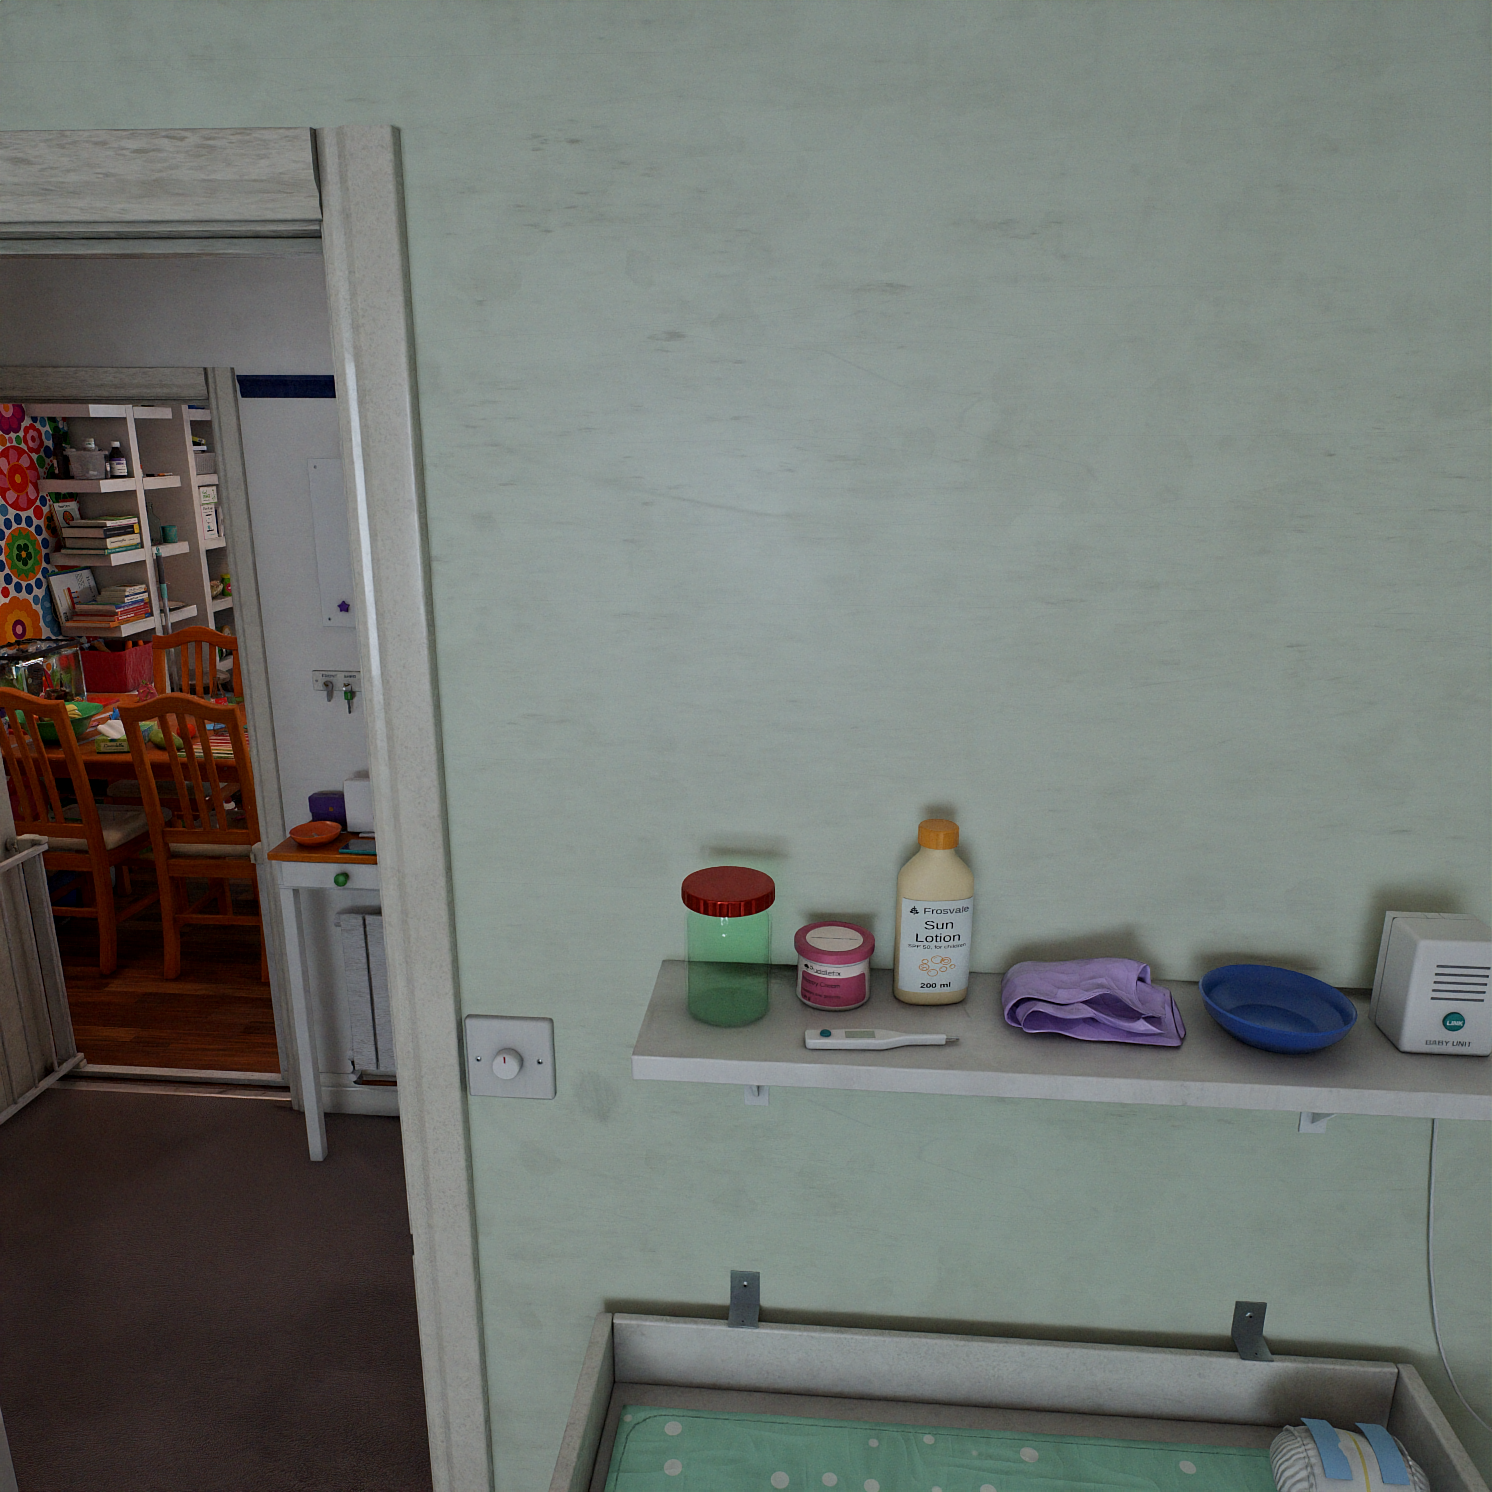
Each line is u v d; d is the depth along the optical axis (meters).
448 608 0.987
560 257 0.902
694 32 0.852
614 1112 1.112
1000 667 0.964
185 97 0.891
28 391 2.659
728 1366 1.143
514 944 1.071
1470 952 0.881
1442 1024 0.898
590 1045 1.094
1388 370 0.878
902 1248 1.129
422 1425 2.159
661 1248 1.151
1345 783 0.968
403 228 0.898
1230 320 0.877
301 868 2.685
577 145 0.879
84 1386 2.241
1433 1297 1.084
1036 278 0.880
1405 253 0.855
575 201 0.890
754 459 0.933
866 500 0.935
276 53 0.878
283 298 2.570
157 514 5.493
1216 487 0.911
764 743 0.998
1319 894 0.997
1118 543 0.929
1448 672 0.936
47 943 3.191
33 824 3.828
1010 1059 0.898
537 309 0.914
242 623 2.772
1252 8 0.820
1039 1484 1.035
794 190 0.876
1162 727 0.967
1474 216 0.845
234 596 2.756
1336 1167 1.068
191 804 4.428
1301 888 0.996
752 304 0.901
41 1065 3.262
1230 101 0.837
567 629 0.984
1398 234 0.852
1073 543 0.932
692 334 0.910
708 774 1.010
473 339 0.924
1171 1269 1.112
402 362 0.915
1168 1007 0.947
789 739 0.995
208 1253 2.601
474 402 0.938
